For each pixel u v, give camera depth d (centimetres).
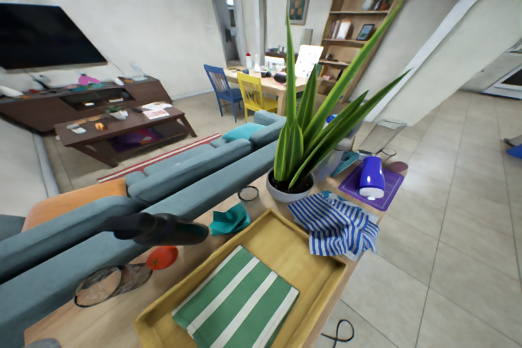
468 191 142.9
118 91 229.7
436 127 234.9
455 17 130.7
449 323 78.4
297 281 33.3
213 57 286.0
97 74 203.8
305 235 38.7
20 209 95.2
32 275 33.5
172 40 230.7
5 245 35.1
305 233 38.6
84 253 36.9
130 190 48.3
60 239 38.9
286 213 45.9
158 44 223.4
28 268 38.0
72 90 179.0
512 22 120.7
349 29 232.8
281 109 170.9
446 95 172.2
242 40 469.0
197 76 290.3
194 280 33.0
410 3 183.1
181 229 27.2
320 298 30.9
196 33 244.3
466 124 244.6
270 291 31.6
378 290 87.6
